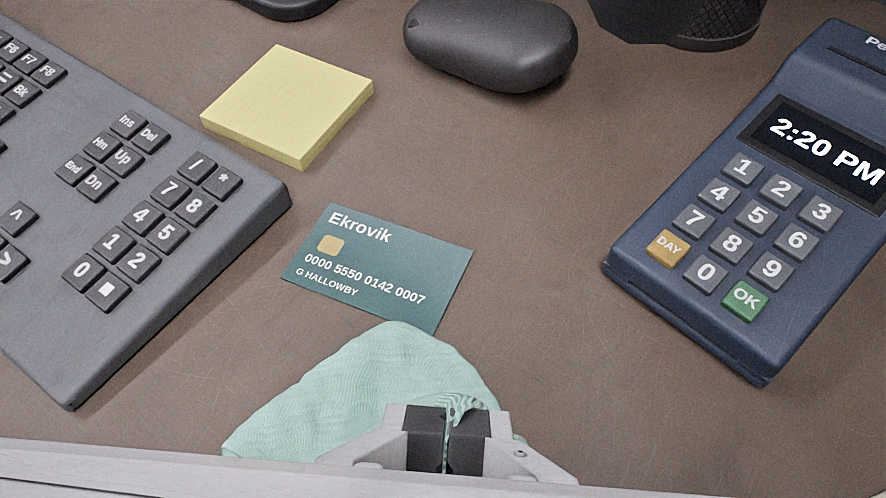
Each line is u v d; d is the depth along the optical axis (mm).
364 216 362
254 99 409
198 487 107
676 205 318
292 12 461
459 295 332
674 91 409
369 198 372
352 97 406
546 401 297
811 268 293
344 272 342
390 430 148
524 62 377
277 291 339
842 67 330
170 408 304
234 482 109
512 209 362
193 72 443
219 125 399
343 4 479
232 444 282
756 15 443
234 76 438
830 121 328
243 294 339
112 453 116
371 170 384
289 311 331
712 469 276
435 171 381
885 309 315
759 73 415
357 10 474
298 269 344
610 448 284
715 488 272
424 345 311
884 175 308
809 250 293
